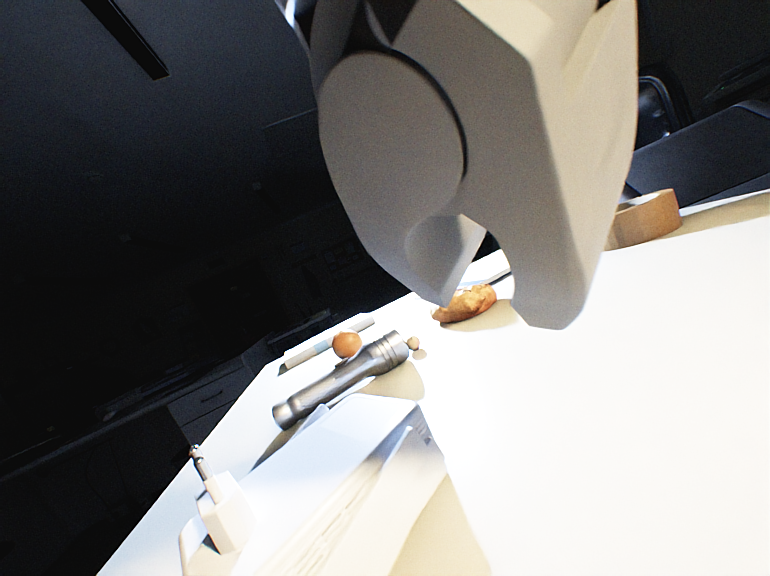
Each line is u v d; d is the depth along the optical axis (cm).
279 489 12.3
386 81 5.5
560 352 20.8
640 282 25.7
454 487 13.9
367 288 606.8
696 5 148.8
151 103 197.5
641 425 12.7
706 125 57.9
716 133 56.3
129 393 199.0
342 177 8.8
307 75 237.2
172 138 237.2
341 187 9.2
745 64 106.8
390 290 660.8
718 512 8.8
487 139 5.4
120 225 330.2
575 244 6.6
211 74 196.7
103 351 552.5
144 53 154.9
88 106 179.7
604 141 7.3
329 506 10.4
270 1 168.3
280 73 222.6
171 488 28.3
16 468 130.0
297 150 344.4
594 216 7.4
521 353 23.1
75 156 211.3
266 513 11.1
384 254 11.6
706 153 55.3
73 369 171.5
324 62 7.3
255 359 155.5
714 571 7.7
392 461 11.6
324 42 6.8
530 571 9.5
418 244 11.4
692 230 32.0
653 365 15.7
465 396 20.9
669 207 34.2
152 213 336.4
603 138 7.2
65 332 541.2
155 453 193.5
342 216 630.7
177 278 573.5
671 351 16.1
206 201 367.3
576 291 7.9
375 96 5.9
